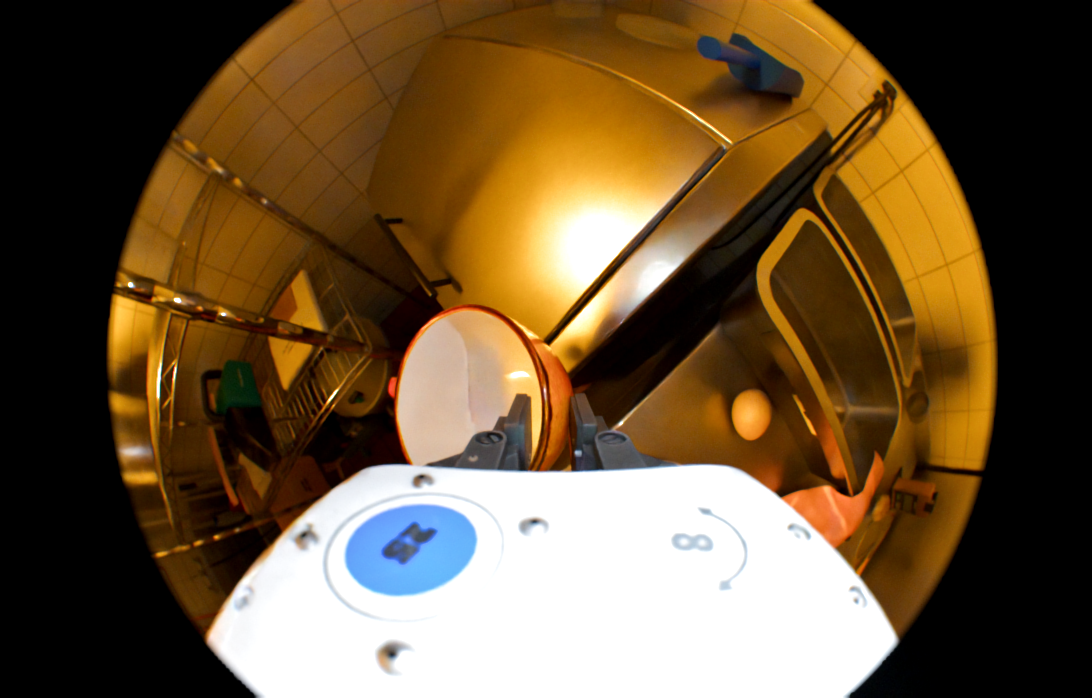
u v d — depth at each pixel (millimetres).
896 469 207
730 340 254
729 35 145
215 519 482
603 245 217
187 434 298
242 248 311
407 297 1015
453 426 178
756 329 197
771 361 203
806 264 206
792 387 188
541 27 162
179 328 198
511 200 244
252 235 319
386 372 718
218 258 253
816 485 228
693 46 153
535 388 180
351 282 750
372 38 158
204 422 370
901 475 197
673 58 146
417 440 149
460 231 294
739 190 144
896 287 164
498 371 191
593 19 166
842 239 160
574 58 149
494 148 228
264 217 321
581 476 52
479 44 167
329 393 620
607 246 216
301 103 184
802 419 199
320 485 994
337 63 162
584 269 235
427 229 324
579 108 171
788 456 236
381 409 796
